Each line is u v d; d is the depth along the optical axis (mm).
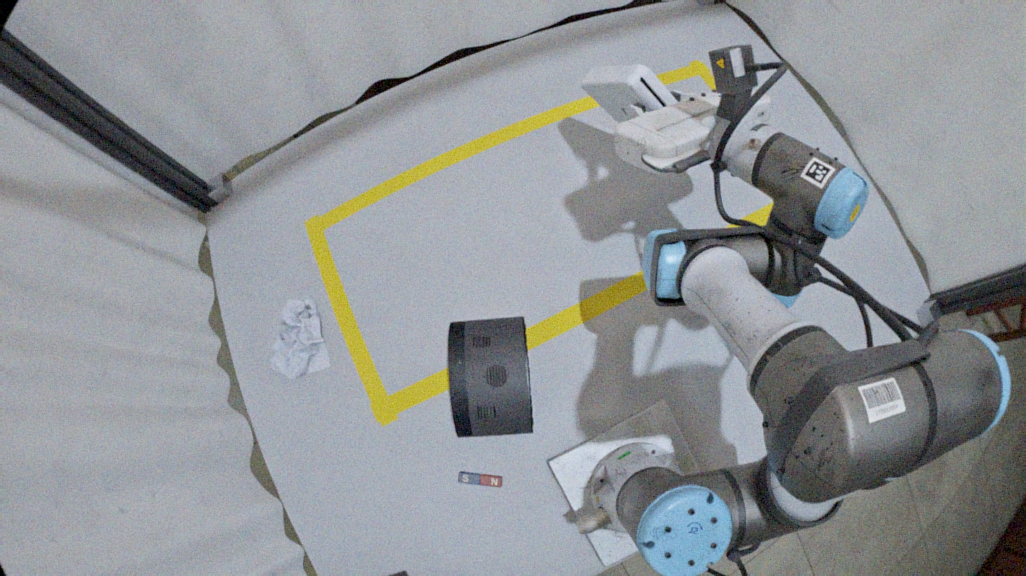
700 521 301
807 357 174
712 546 293
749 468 349
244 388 545
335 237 599
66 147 287
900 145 522
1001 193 359
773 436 171
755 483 323
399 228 600
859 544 1062
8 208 194
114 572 193
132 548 230
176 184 521
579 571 486
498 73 668
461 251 591
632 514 350
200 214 1121
